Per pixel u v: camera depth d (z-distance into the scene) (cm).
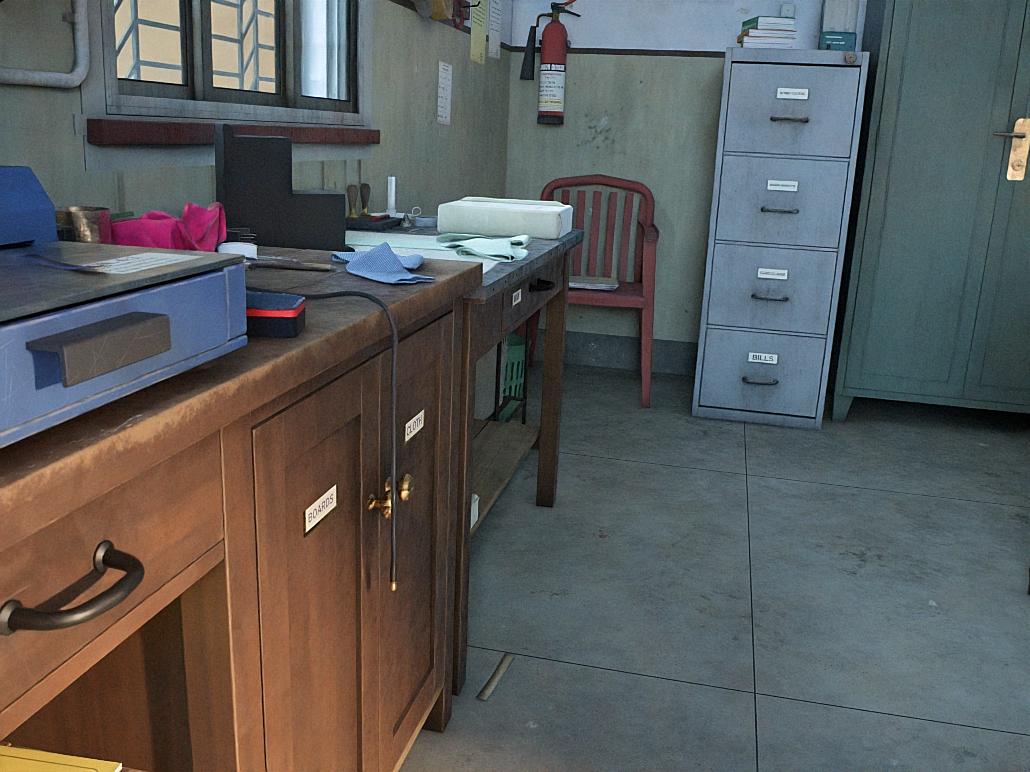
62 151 130.6
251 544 79.4
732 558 223.2
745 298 323.6
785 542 233.5
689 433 318.7
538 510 247.4
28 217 72.5
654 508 252.0
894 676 174.8
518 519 241.1
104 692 84.4
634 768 146.3
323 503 95.8
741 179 314.0
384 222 214.7
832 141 304.0
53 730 87.3
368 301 102.5
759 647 183.6
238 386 69.6
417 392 123.6
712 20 361.3
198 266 66.0
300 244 160.8
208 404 65.6
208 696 79.6
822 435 322.6
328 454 96.0
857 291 325.2
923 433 329.7
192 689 79.8
